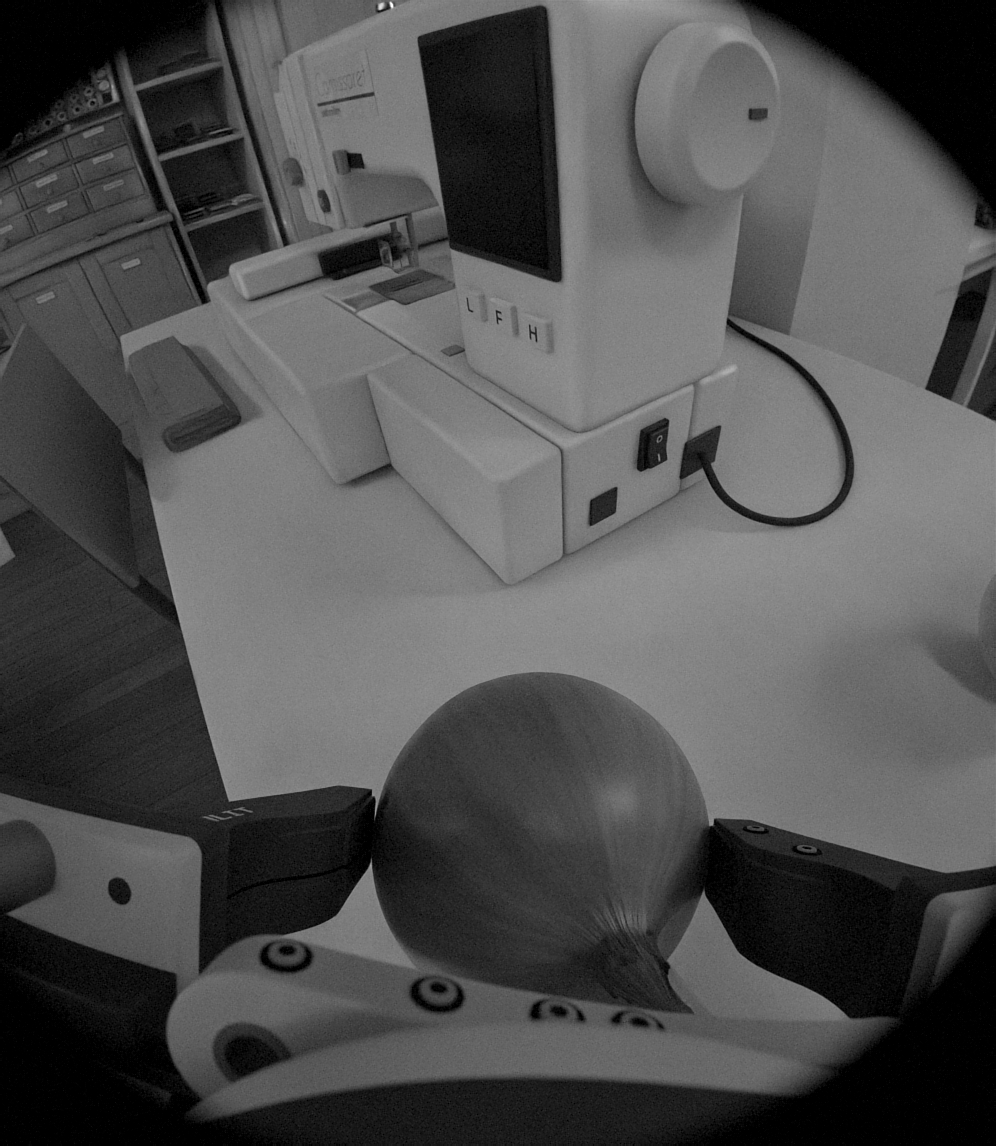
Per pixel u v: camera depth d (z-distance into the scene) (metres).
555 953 0.091
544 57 0.172
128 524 0.565
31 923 0.051
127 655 1.337
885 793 0.217
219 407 0.514
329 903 0.099
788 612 0.292
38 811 0.055
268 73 1.493
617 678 0.278
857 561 0.310
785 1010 0.169
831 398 0.436
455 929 0.094
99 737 1.168
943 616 0.274
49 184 1.507
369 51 0.264
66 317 1.674
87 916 0.051
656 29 0.174
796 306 0.513
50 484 0.442
